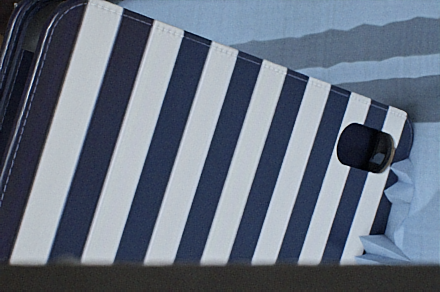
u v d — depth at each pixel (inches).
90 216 10.88
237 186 12.32
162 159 11.38
